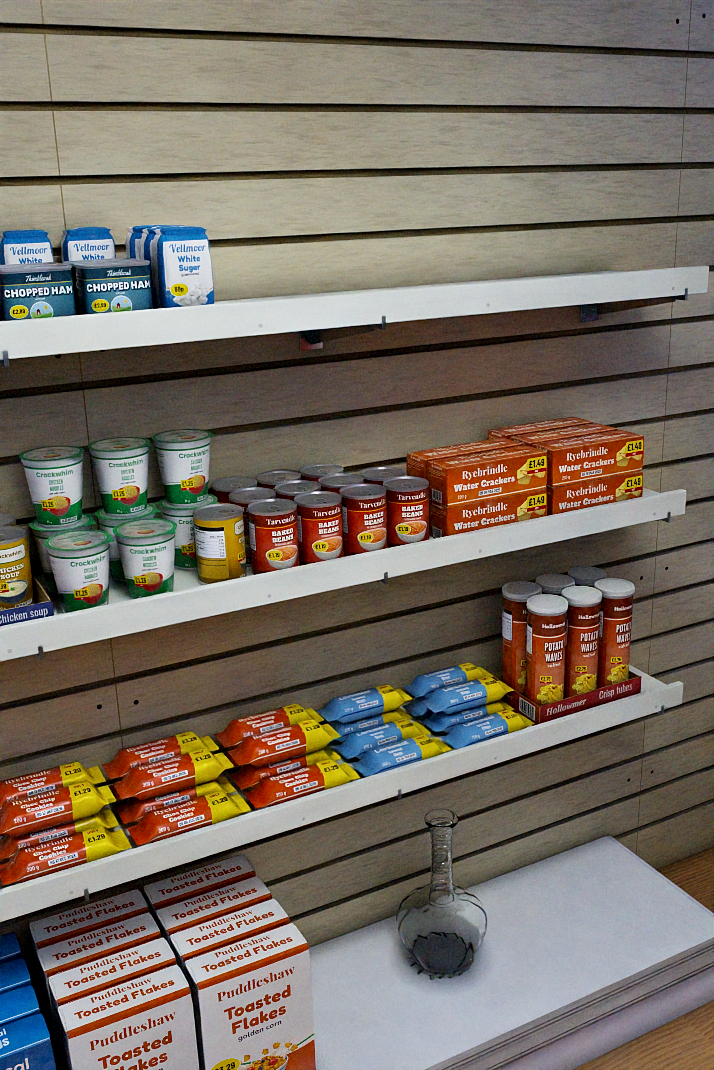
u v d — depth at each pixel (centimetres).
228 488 172.3
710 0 198.3
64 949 172.8
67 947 173.2
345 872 213.7
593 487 185.8
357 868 214.9
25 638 142.8
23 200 151.4
